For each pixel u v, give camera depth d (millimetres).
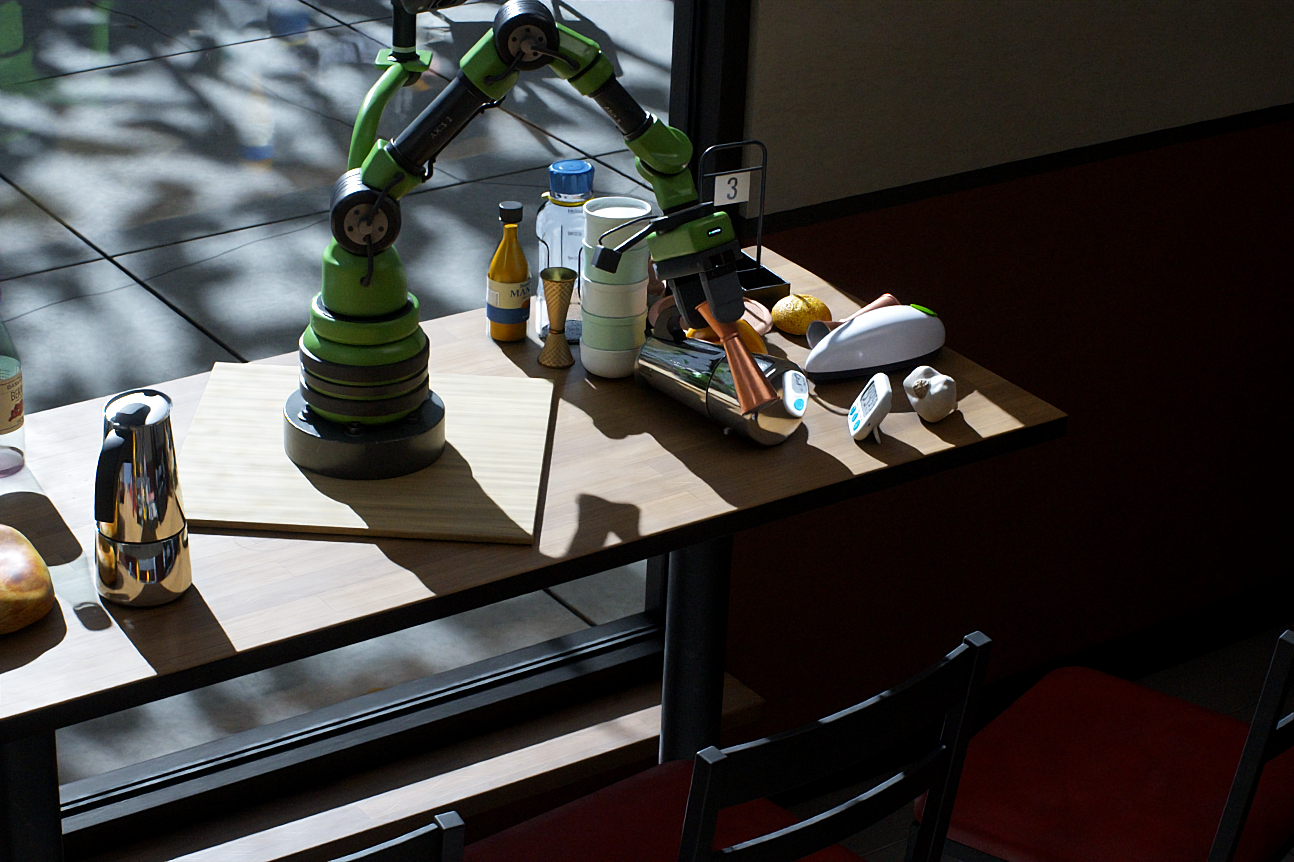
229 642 2863
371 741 4043
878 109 4114
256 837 3884
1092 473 4694
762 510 3192
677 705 3647
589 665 4256
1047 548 4700
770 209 4068
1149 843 3130
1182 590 4955
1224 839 3002
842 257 4184
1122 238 4520
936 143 4206
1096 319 4556
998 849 3172
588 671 4241
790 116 4023
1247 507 4975
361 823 3929
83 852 3821
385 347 3141
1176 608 4965
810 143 4064
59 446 3233
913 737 4680
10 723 2718
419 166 3098
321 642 2903
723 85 3955
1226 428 4856
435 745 4115
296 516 3087
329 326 3133
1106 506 4747
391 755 4074
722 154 4002
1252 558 5040
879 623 4531
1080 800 3199
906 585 4534
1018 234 4379
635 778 3222
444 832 2519
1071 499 4688
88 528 3062
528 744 4131
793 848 2776
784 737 2687
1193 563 4944
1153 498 4811
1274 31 4547
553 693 4210
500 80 3040
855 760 2761
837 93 4057
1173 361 4706
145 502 2868
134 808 3856
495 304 3514
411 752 4094
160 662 2821
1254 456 4931
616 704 4241
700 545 3543
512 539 3070
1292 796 3238
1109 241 4504
